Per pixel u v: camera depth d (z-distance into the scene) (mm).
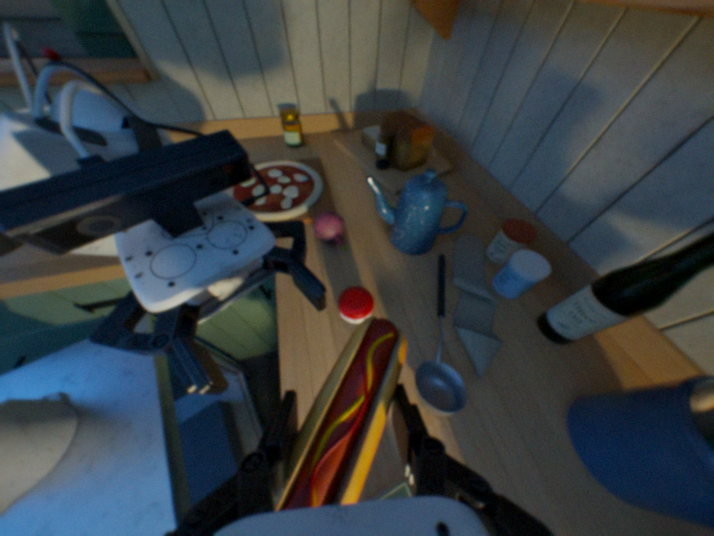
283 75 714
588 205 416
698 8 164
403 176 664
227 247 175
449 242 536
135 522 368
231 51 643
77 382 483
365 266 483
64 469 402
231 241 179
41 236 116
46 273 442
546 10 422
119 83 633
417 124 607
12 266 449
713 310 306
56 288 464
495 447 307
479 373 351
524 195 535
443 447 111
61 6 569
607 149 376
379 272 475
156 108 694
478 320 415
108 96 175
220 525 95
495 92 561
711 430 260
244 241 181
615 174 372
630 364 381
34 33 980
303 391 338
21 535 356
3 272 440
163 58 619
